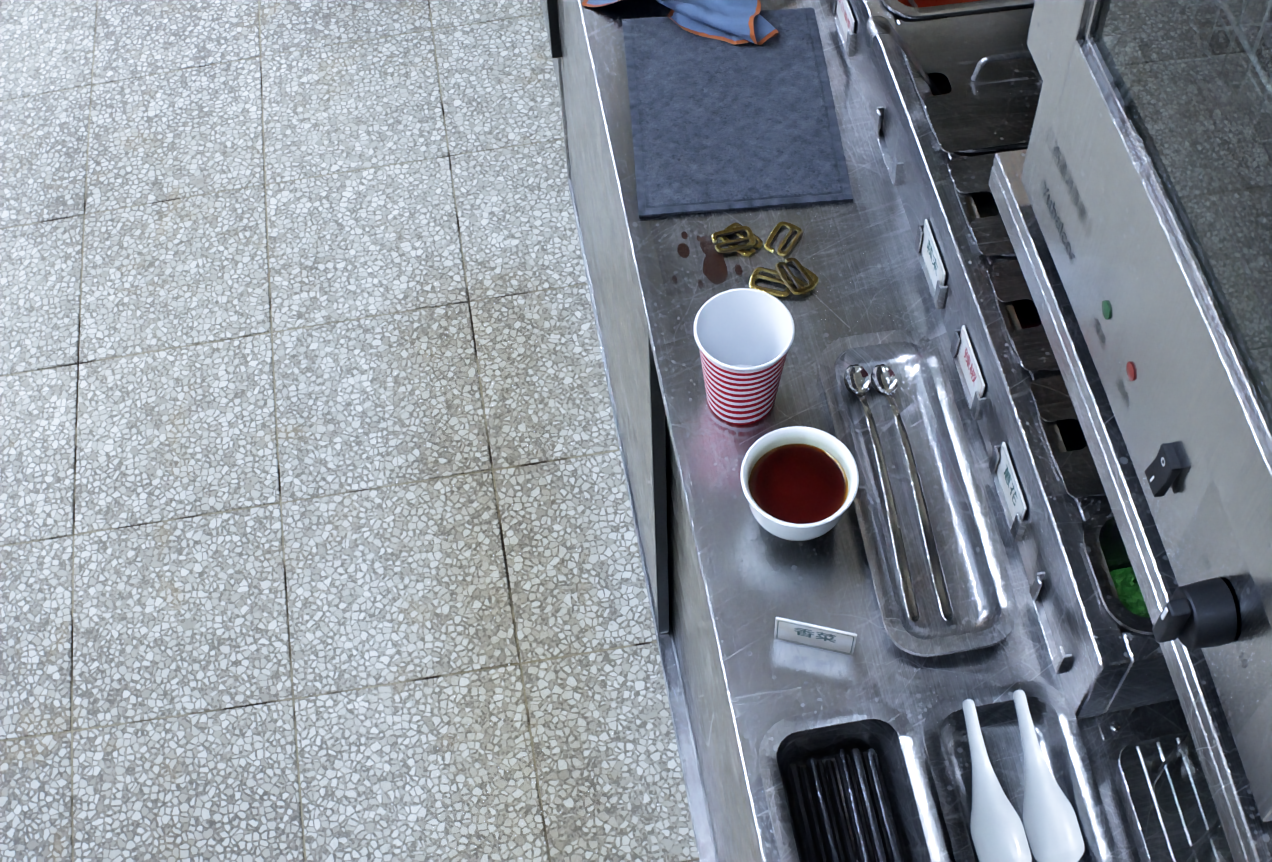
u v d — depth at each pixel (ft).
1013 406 4.087
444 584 7.360
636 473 6.648
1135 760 3.864
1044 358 4.131
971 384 4.387
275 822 6.753
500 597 7.315
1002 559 4.145
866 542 4.187
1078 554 3.846
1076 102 2.731
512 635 7.209
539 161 8.755
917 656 4.062
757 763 3.921
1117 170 2.599
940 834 3.653
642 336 5.309
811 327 4.634
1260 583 2.287
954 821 3.719
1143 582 2.773
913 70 4.710
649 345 5.076
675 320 4.663
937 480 4.340
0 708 7.069
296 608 7.314
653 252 4.803
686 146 5.015
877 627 4.111
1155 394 2.622
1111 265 2.729
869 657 4.065
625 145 5.042
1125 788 3.747
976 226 4.377
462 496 7.612
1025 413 4.072
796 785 3.831
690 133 5.044
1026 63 4.716
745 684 4.037
